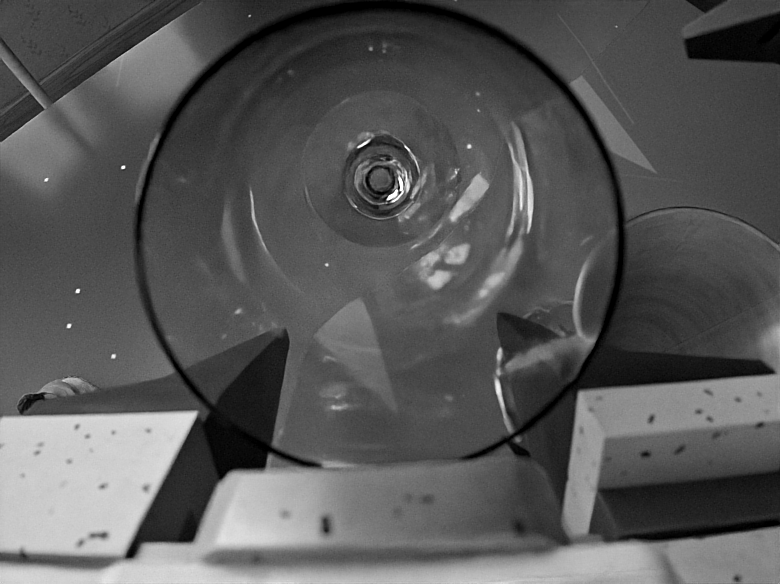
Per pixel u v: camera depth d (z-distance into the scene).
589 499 0.074
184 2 1.694
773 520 0.063
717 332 0.307
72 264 0.445
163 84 0.517
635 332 0.347
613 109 0.513
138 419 0.079
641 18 0.561
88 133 0.495
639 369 0.085
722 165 0.492
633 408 0.072
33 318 0.427
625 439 0.067
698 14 0.568
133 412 0.085
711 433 0.066
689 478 0.070
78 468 0.069
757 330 0.285
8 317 0.427
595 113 0.510
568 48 0.541
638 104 0.516
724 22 0.074
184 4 1.690
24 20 1.334
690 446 0.067
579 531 0.079
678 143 0.500
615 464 0.069
